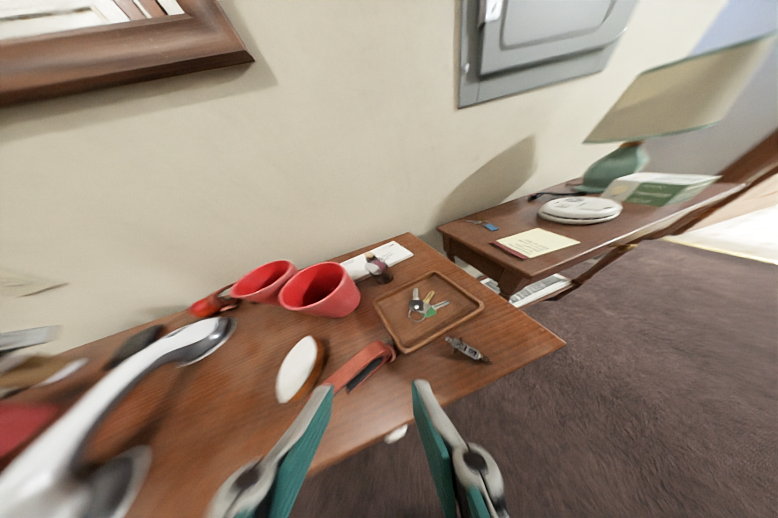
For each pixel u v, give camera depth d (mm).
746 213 1027
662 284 815
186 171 251
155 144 223
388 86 261
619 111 330
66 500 134
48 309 319
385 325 218
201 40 175
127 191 245
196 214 293
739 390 509
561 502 428
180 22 166
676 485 413
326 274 288
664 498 404
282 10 187
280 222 353
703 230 1022
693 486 408
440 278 278
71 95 180
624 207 365
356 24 211
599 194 434
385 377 182
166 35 168
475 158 405
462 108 318
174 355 235
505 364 167
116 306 360
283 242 388
